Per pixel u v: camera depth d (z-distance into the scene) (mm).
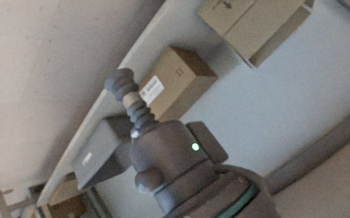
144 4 731
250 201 89
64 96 852
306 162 716
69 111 959
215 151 132
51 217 1305
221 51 965
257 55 699
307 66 763
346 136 633
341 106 696
